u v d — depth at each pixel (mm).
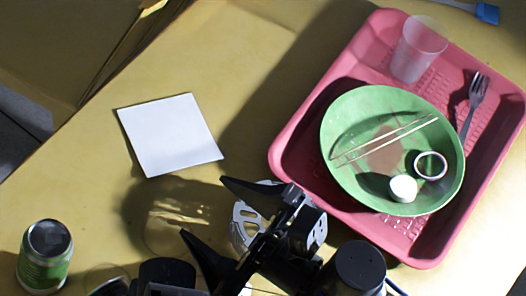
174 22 1950
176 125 1848
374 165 1888
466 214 1870
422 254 1833
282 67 1957
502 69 2072
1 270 1658
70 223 1721
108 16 2314
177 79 1894
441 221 1873
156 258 1357
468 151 1956
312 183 1850
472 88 2026
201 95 1890
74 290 1670
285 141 1861
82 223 1726
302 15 2022
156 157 1809
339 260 1388
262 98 1916
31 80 2199
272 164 1828
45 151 1771
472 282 1838
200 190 1802
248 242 1727
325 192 1848
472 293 1828
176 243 1747
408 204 1856
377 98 1943
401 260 1799
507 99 2030
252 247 1471
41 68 2217
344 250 1397
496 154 1949
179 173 1808
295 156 1868
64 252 1569
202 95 1890
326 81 1934
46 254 1563
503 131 1990
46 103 2231
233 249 1765
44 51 2238
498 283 1848
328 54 1994
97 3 2324
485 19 2115
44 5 2291
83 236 1716
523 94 2023
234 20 1981
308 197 1791
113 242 1723
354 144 1899
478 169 1940
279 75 1947
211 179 1817
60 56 2241
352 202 1851
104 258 1707
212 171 1824
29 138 2649
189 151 1829
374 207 1826
